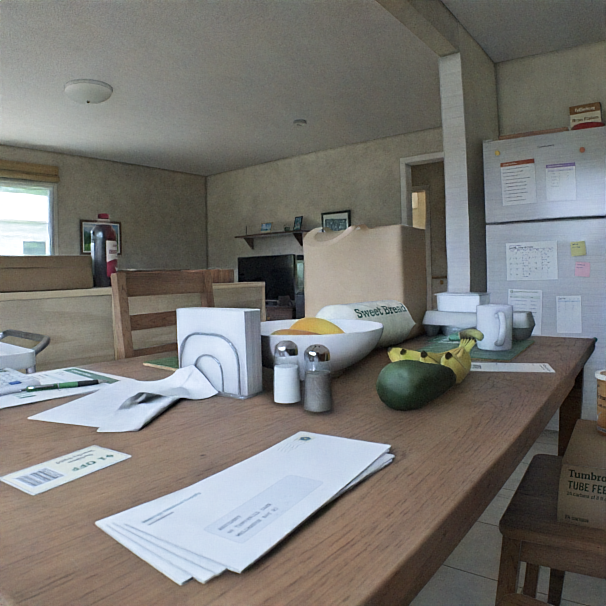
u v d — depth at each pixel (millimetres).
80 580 258
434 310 1330
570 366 833
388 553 289
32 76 3182
